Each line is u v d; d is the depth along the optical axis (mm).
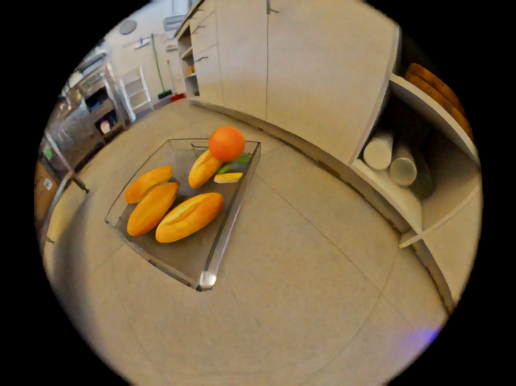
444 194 111
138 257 252
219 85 538
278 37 184
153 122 948
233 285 239
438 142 156
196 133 629
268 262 269
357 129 237
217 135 314
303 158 477
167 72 1152
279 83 316
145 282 216
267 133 593
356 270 240
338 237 296
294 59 221
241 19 165
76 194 412
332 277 239
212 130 636
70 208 323
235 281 244
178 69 1232
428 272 159
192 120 777
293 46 188
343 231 304
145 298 191
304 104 311
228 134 315
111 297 155
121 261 233
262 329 182
